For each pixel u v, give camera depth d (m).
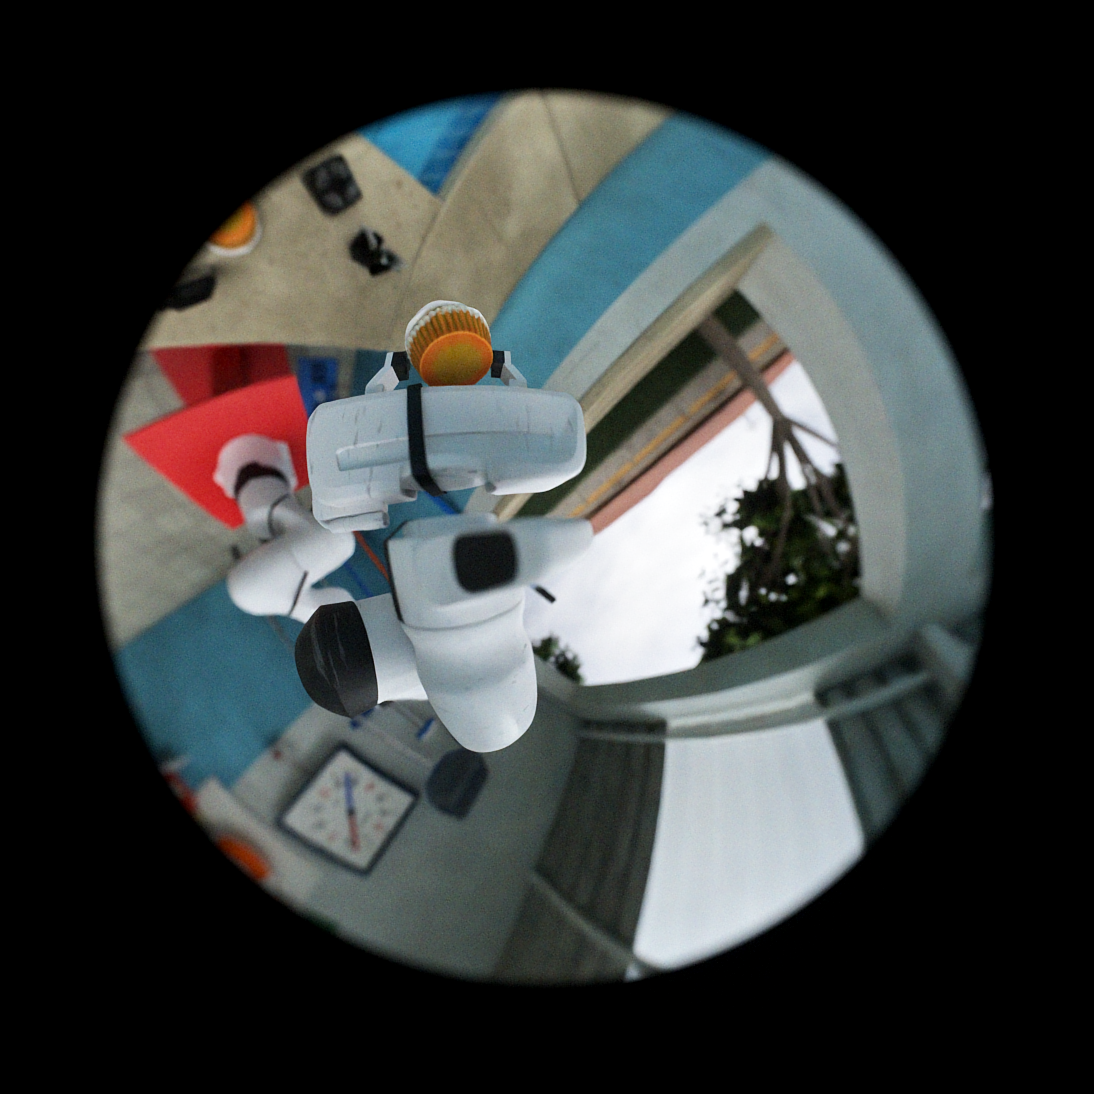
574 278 0.262
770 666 0.591
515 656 0.110
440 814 0.585
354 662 0.091
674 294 0.217
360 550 1.292
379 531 1.252
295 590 0.201
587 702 1.396
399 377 0.107
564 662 7.679
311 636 0.081
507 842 0.601
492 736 0.094
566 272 0.257
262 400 0.156
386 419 0.090
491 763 0.988
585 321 0.317
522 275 0.276
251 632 0.501
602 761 1.134
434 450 0.104
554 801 0.960
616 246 0.190
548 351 0.384
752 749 0.522
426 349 0.083
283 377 0.167
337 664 0.082
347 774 0.455
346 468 0.086
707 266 0.153
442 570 0.077
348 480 0.085
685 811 0.485
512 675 0.103
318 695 0.070
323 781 0.357
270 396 0.166
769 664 0.602
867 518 0.248
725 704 0.758
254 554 0.151
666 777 0.740
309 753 0.414
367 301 0.149
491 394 0.111
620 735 1.187
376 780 0.528
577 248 0.214
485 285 0.258
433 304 0.075
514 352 0.409
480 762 0.922
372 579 1.260
